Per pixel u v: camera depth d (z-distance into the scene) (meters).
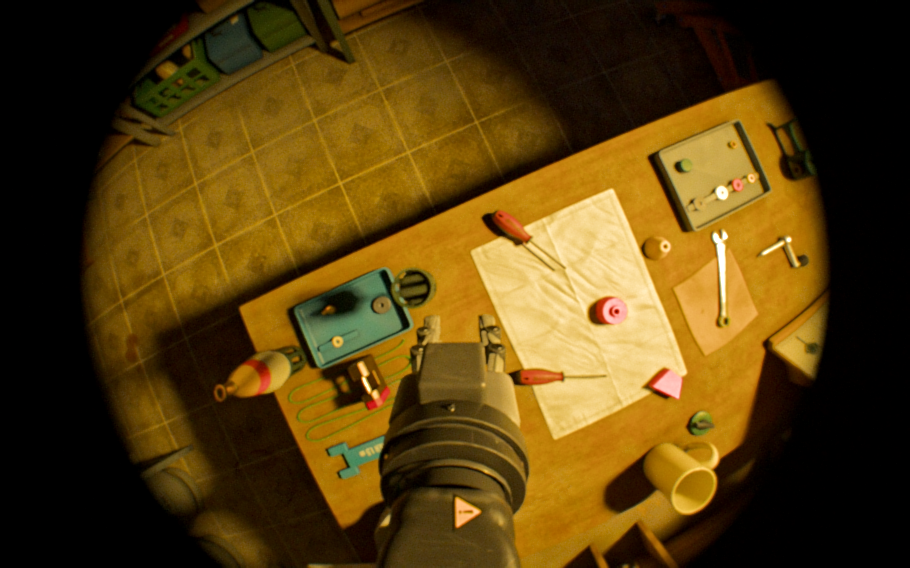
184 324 1.409
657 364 0.527
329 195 1.417
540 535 0.521
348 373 0.535
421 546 0.100
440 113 1.422
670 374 0.509
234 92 1.442
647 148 0.540
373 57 1.436
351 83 1.433
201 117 1.441
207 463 1.386
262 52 1.327
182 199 1.429
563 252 0.535
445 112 1.422
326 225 1.413
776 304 0.527
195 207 1.426
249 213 1.421
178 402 1.398
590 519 0.521
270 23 1.182
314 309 0.535
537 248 0.536
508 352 0.532
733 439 0.521
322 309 0.535
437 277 0.538
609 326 0.530
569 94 1.417
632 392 0.526
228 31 1.185
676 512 0.576
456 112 1.421
